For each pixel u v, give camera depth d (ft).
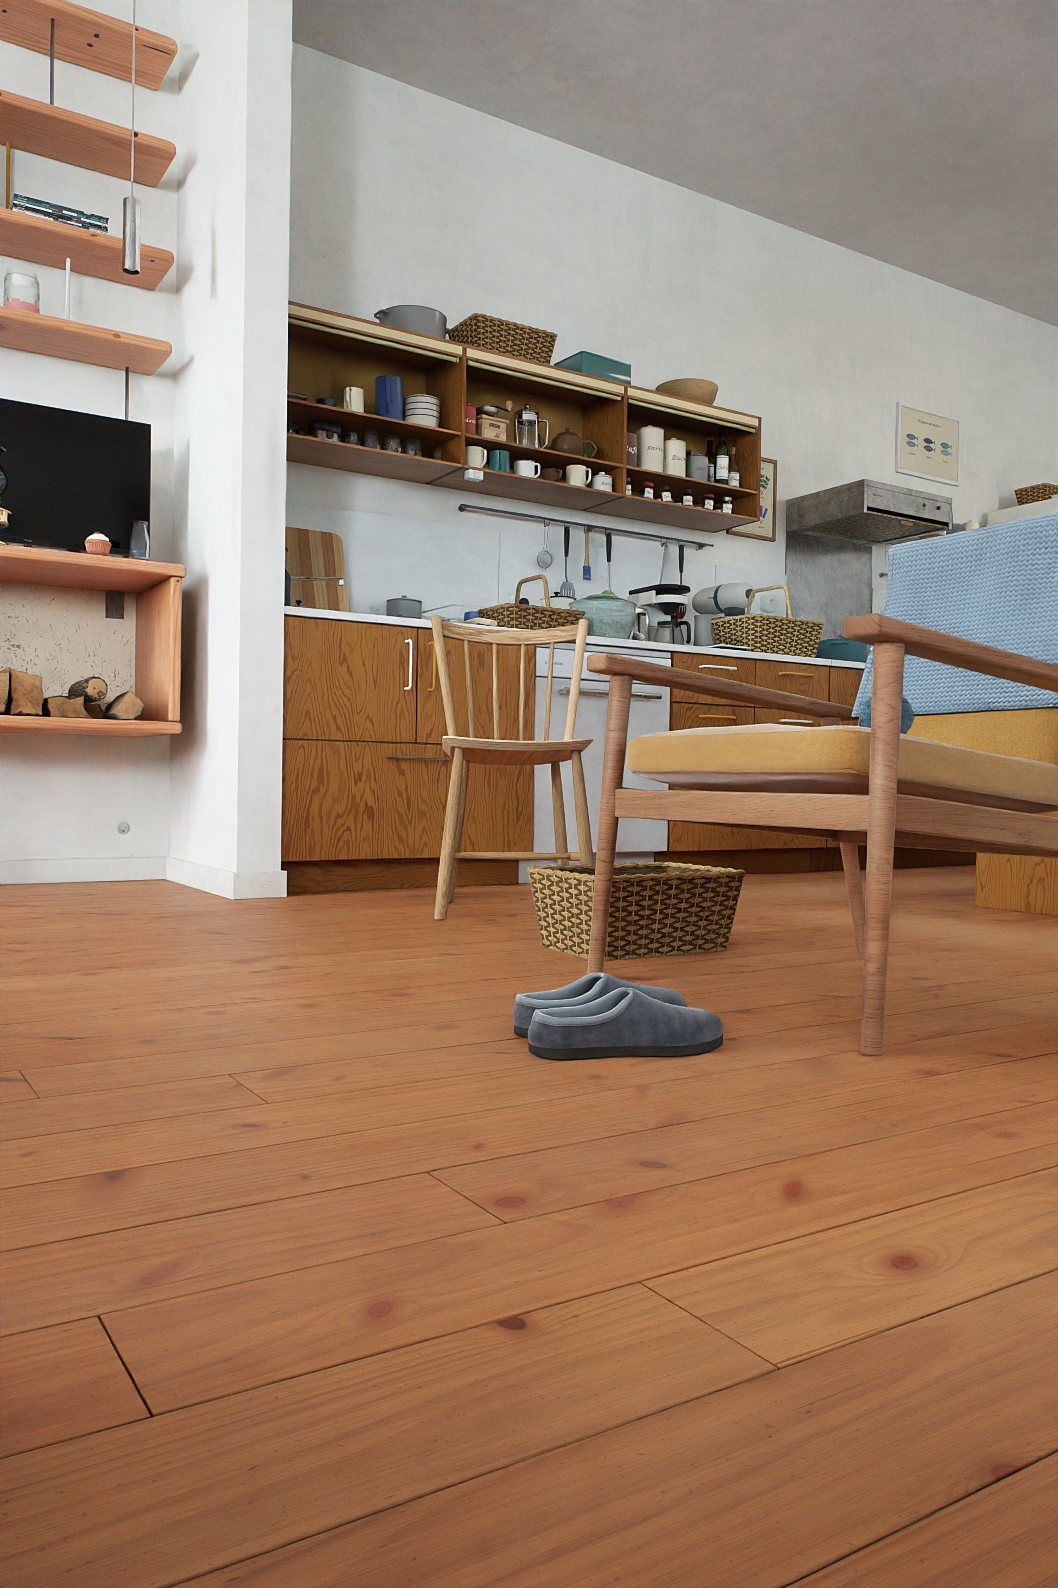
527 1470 1.947
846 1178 3.417
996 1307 2.585
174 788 12.825
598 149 15.867
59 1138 3.680
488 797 12.504
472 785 12.396
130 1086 4.309
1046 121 15.042
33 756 12.223
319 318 12.833
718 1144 3.722
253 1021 5.488
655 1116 4.023
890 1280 2.717
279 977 6.708
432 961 7.384
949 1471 1.962
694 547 17.050
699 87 14.420
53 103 11.601
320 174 13.850
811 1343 2.404
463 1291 2.623
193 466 12.311
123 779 12.721
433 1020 5.573
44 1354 2.312
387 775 11.857
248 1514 1.819
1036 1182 3.408
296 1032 5.265
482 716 12.450
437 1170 3.434
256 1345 2.359
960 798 5.738
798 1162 3.555
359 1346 2.362
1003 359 20.875
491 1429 2.068
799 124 15.195
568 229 15.775
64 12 11.489
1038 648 6.547
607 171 16.112
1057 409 21.762
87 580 11.888
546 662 12.898
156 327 12.844
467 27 13.337
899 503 17.104
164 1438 2.024
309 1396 2.169
